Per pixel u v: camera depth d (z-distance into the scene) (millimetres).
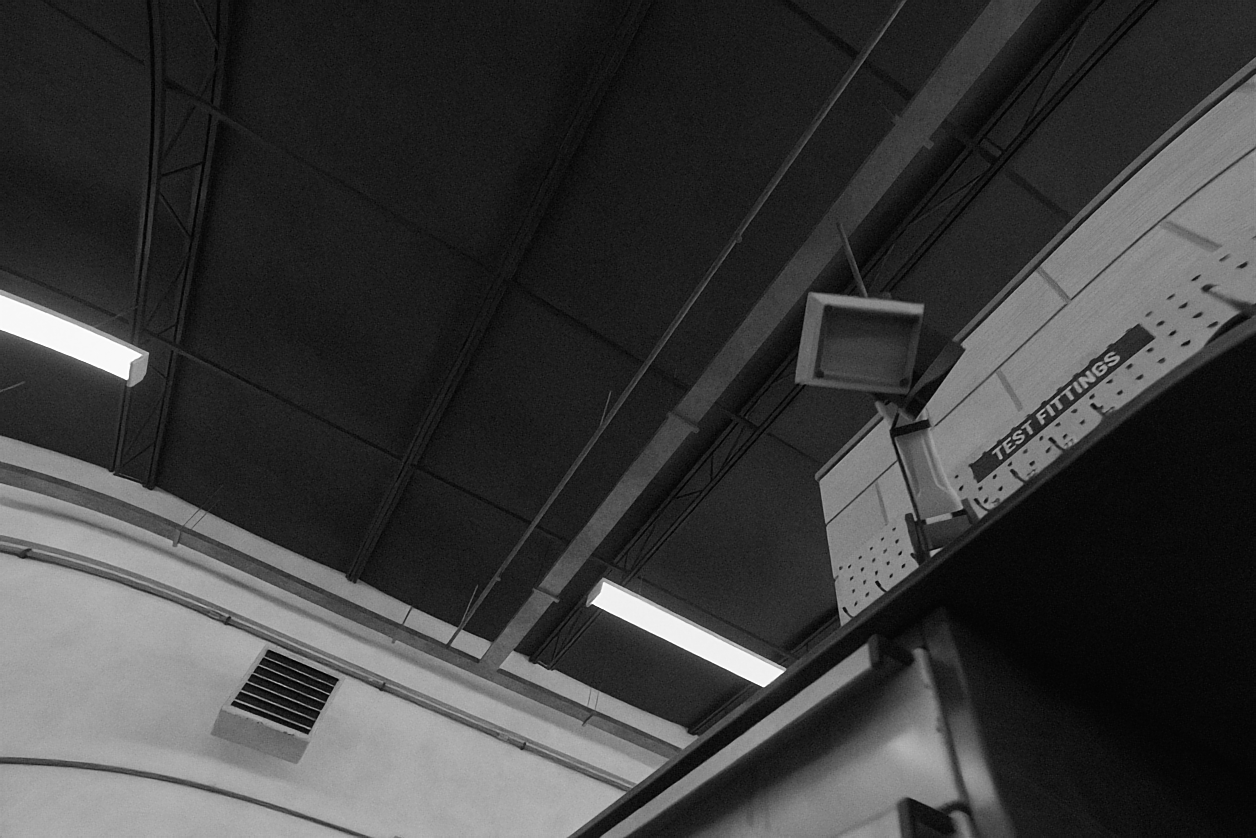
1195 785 445
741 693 6349
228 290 4504
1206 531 385
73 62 3824
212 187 4128
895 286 3535
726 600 5688
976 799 345
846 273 3996
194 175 4096
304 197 4071
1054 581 419
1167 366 1119
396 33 3482
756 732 482
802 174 3673
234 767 4721
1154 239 1318
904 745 399
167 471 5572
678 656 6176
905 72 3339
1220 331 1015
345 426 5056
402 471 4653
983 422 1496
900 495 1634
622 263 4078
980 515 1330
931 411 1694
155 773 4511
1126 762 421
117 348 3762
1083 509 386
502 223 4050
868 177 3149
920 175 3635
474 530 5521
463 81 3583
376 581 6064
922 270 3921
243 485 5506
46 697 4583
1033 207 3631
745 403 4568
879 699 437
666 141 3665
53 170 4154
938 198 3654
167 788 4509
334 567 6017
